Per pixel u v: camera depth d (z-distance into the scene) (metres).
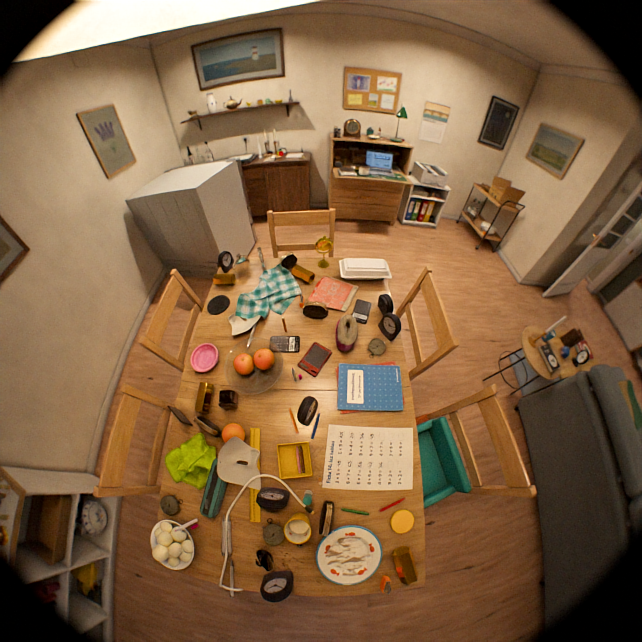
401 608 0.571
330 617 0.573
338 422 0.658
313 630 0.518
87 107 0.717
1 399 0.454
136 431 1.212
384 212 2.464
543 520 0.643
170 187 1.312
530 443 0.979
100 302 1.284
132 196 1.354
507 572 0.560
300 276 0.988
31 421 0.609
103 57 0.603
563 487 0.612
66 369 0.938
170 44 0.978
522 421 1.108
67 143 0.697
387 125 1.880
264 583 0.331
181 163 2.136
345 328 0.737
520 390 1.325
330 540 0.430
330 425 0.652
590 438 0.552
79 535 0.602
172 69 1.207
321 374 0.757
